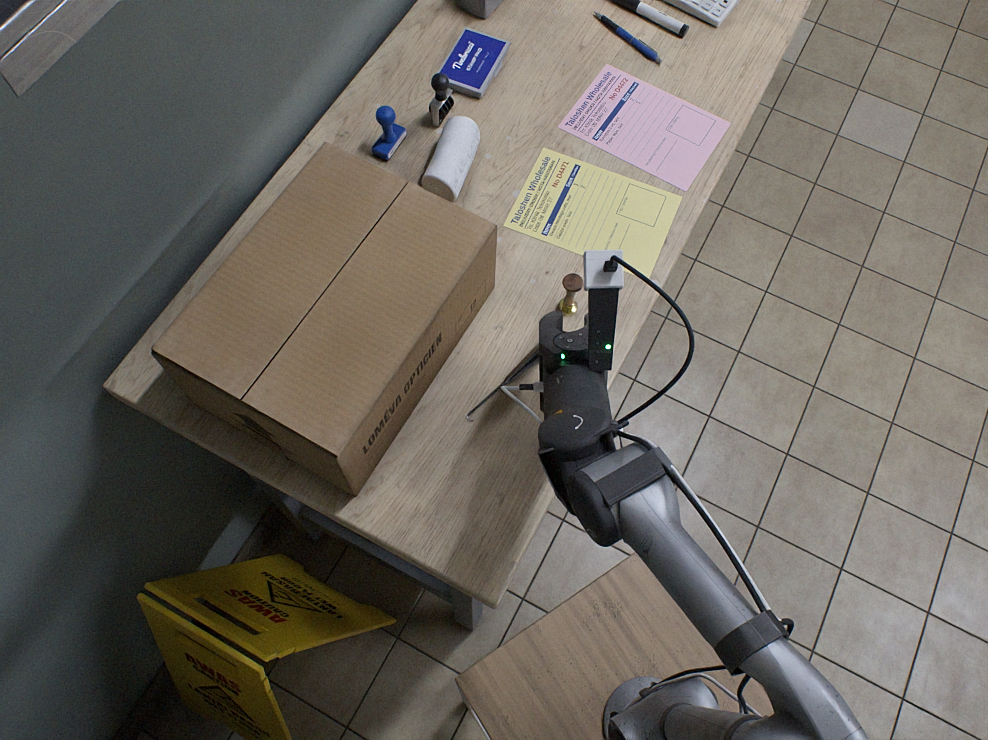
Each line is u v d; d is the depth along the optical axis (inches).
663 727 30.83
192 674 52.63
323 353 32.58
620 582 40.07
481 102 45.82
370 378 32.18
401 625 66.92
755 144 89.24
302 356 32.51
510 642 38.76
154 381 38.13
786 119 90.86
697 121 45.57
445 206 35.75
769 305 80.64
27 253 31.01
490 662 38.36
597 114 45.62
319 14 41.45
